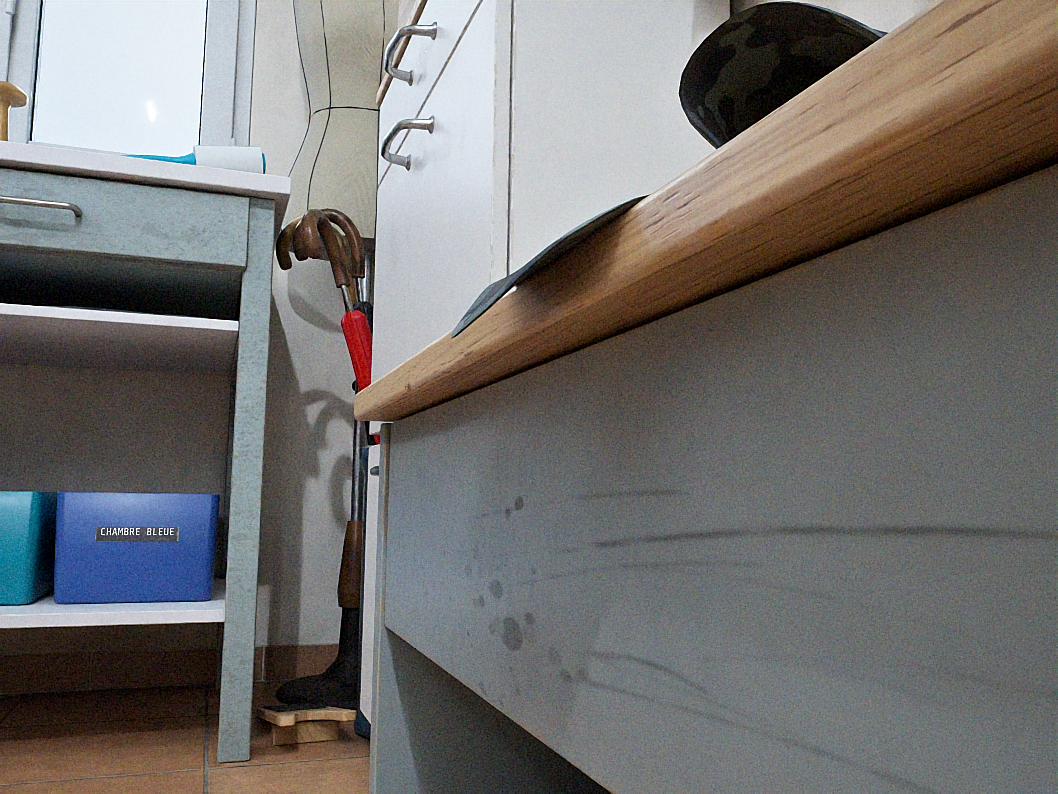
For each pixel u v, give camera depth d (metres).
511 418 0.417
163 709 1.619
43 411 1.796
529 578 0.383
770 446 0.223
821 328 0.206
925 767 0.170
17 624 1.238
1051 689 0.146
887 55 0.153
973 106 0.137
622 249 0.250
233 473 1.343
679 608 0.261
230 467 1.839
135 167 1.313
